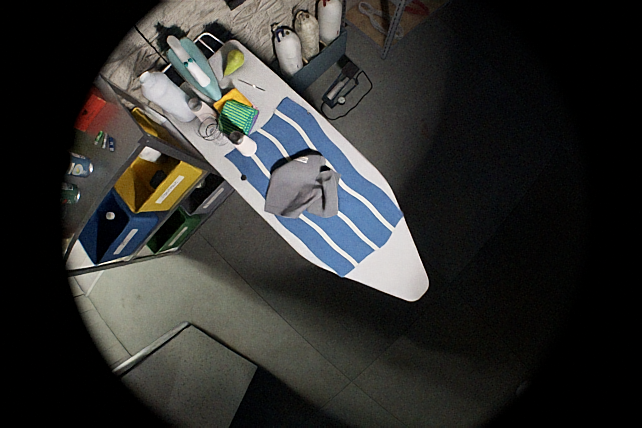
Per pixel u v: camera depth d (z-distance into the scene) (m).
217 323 1.604
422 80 1.671
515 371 1.593
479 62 1.680
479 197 1.641
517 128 1.661
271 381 1.590
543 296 1.615
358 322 1.608
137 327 1.599
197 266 1.619
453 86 1.670
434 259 1.625
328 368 1.595
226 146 0.762
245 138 0.676
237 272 1.619
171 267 1.617
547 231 1.633
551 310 1.611
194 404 1.009
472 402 1.584
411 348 1.602
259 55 1.333
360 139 1.653
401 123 1.658
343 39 1.489
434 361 1.598
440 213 1.636
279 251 1.624
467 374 1.594
